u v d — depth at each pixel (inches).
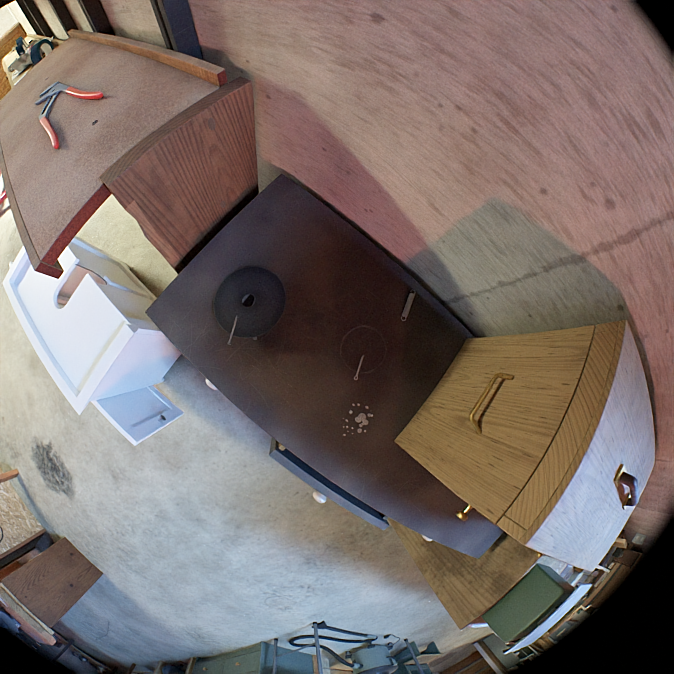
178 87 11.80
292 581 35.16
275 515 39.81
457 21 4.26
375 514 15.54
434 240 13.93
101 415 43.31
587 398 5.12
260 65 11.55
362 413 16.05
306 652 25.24
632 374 4.22
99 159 10.77
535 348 9.77
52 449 40.33
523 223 8.27
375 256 18.37
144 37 14.32
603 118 2.83
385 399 16.25
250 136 15.46
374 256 18.37
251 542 38.03
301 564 36.59
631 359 4.36
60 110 12.06
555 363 7.86
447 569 15.21
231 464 42.25
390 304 17.64
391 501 14.49
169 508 39.32
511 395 9.39
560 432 5.44
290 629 29.54
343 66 8.75
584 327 7.12
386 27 6.02
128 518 37.84
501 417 9.02
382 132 10.59
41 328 25.07
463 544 12.91
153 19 11.66
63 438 41.33
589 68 2.18
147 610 28.62
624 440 3.58
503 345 12.54
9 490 32.86
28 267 26.82
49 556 23.25
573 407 5.55
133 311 32.03
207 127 12.20
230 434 43.59
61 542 30.68
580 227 5.91
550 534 3.14
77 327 25.27
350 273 18.08
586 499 3.25
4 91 50.73
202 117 11.41
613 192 3.90
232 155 15.55
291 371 16.66
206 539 37.81
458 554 16.18
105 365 23.47
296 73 10.69
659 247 2.77
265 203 19.18
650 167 2.05
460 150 8.34
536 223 7.69
